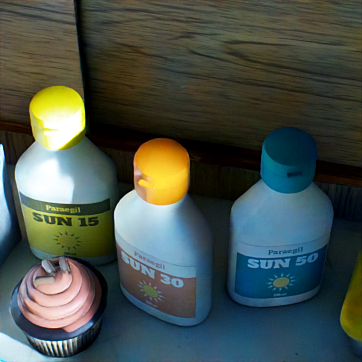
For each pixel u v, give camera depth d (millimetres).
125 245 618
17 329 652
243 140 706
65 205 634
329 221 618
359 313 622
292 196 589
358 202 712
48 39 650
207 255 606
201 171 716
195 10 622
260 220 602
